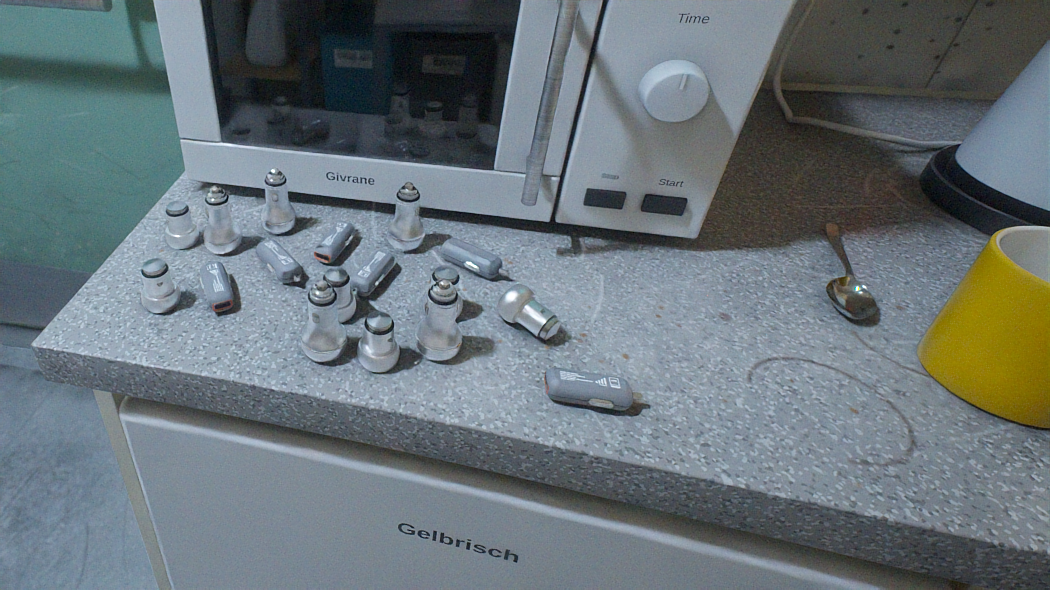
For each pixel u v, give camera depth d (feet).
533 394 1.348
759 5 1.373
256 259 1.758
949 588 1.242
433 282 1.496
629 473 1.233
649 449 1.238
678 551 1.334
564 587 1.516
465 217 1.909
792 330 1.498
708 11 1.400
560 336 1.487
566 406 1.321
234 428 1.543
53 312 5.481
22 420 4.917
